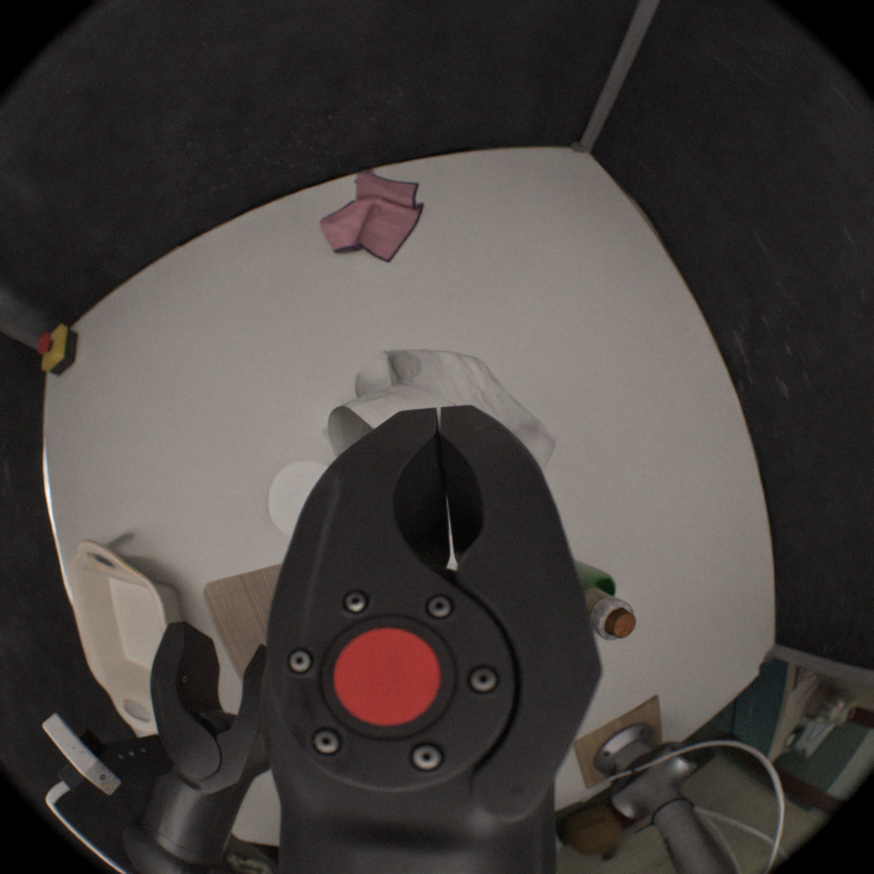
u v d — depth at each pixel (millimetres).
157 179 287
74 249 279
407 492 97
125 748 76
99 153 176
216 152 310
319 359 403
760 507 395
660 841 525
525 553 66
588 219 461
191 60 143
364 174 440
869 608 138
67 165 145
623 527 384
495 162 475
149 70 116
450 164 469
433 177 461
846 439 222
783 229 224
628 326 429
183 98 193
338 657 51
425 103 360
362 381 337
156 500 365
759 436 398
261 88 241
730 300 377
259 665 176
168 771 93
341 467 95
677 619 365
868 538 174
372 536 73
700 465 402
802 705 303
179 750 106
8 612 155
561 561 63
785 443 346
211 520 366
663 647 358
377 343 409
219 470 376
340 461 98
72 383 383
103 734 209
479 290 427
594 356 419
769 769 70
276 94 262
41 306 303
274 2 114
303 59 223
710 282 401
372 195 423
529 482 82
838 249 151
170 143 243
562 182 474
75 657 261
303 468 290
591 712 340
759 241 274
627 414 408
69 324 396
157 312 408
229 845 271
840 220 125
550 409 404
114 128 160
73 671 239
